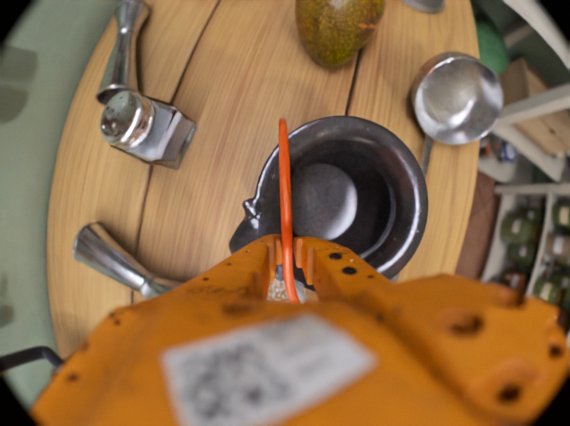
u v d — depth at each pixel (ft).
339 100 0.654
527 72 1.339
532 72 1.338
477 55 0.643
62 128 0.650
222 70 0.646
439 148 0.663
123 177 0.660
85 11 0.475
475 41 0.639
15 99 0.367
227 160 0.661
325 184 0.641
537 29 0.527
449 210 0.674
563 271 2.044
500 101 0.456
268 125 0.657
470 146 0.663
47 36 0.376
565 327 1.469
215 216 0.669
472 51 0.642
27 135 0.477
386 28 0.640
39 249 0.636
